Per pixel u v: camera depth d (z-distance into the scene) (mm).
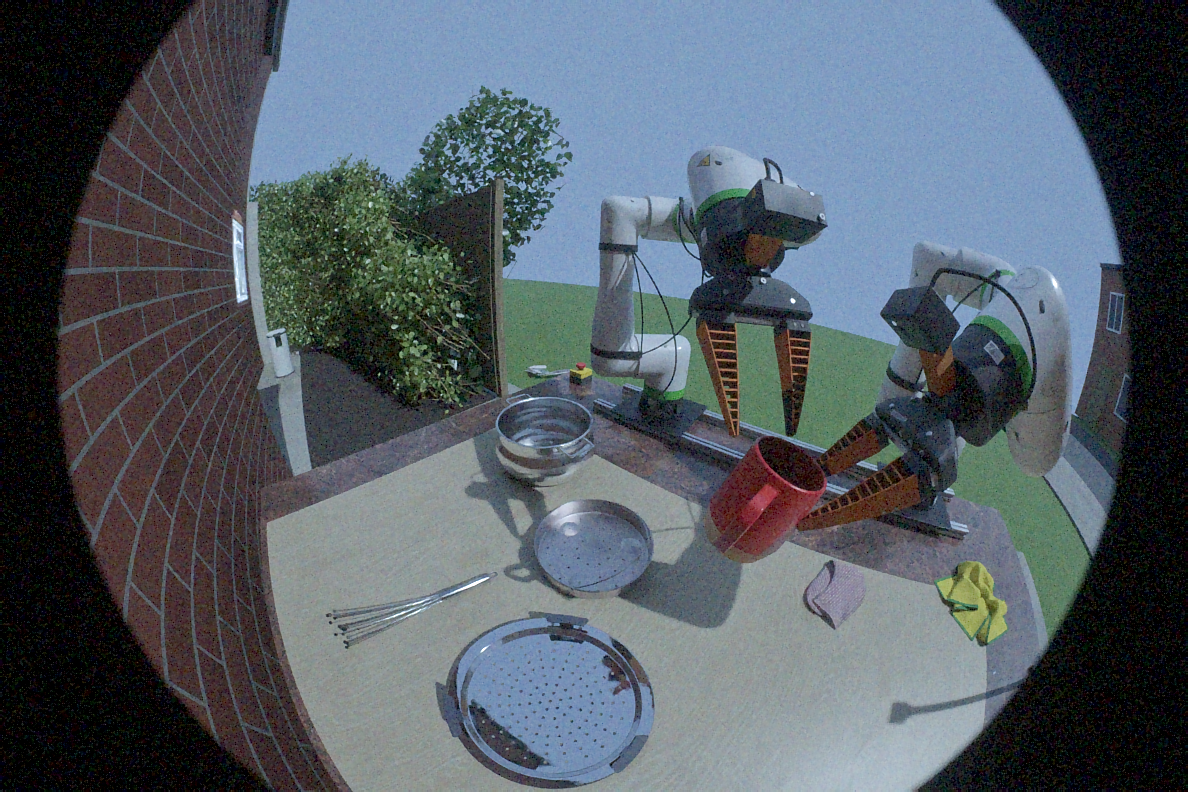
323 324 2994
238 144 508
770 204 190
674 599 397
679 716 199
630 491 666
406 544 453
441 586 387
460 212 2312
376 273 1959
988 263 210
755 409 2634
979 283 237
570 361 3712
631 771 122
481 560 457
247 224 2102
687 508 609
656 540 527
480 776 95
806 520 185
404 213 2503
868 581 327
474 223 2215
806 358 254
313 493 497
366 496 544
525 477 635
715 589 407
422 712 166
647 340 865
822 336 6027
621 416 978
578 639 329
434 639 289
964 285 272
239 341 813
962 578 184
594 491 664
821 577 374
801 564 420
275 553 302
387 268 1953
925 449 125
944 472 103
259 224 2258
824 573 380
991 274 200
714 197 293
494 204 2040
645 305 8104
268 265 2551
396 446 746
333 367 2982
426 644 276
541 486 670
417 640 278
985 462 1181
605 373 868
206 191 328
